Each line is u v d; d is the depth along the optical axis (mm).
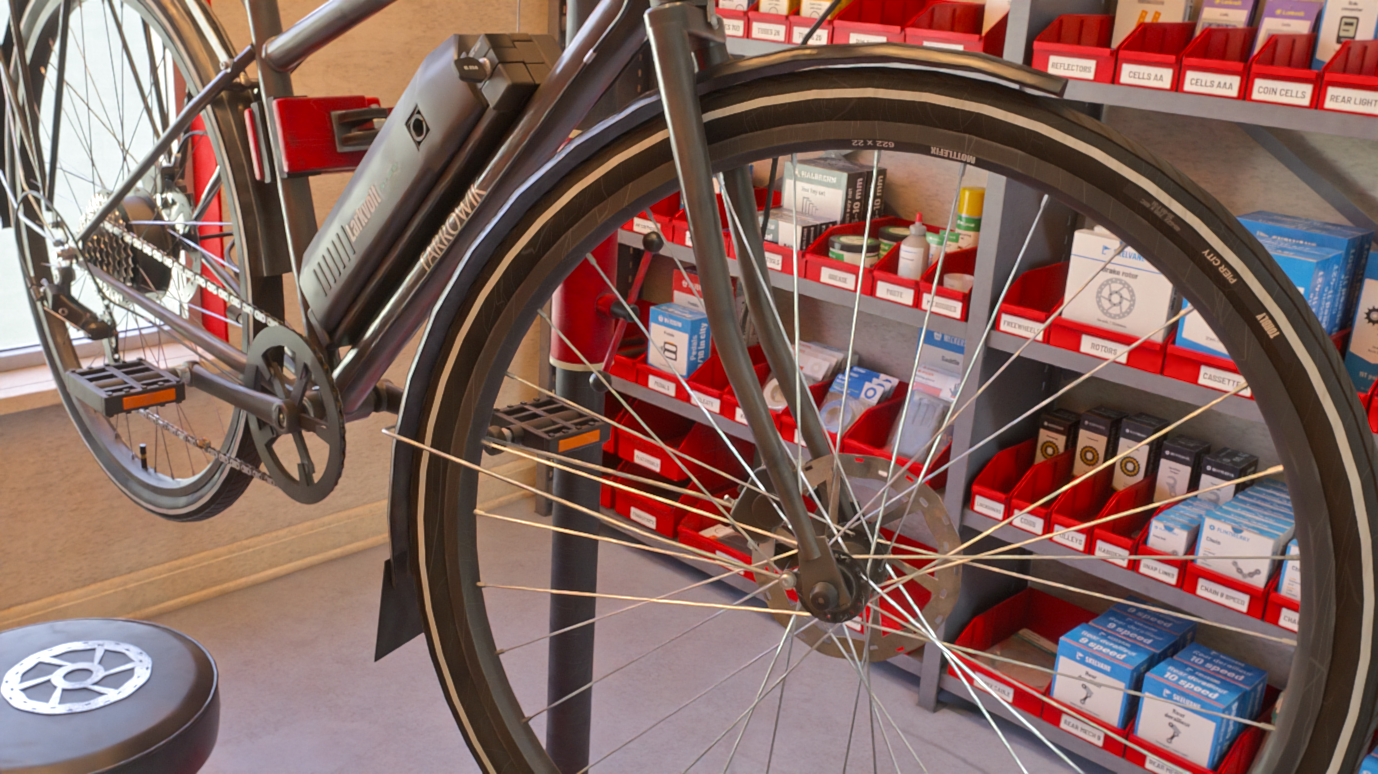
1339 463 807
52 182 1560
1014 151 848
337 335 1272
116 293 1613
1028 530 2449
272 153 1322
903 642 974
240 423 1477
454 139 1073
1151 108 2134
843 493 985
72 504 2683
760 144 904
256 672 2669
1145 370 2231
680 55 873
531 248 969
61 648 1585
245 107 1376
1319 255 2053
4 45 1740
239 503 2964
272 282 1400
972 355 2449
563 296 1649
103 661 1568
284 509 3054
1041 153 843
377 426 3183
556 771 1052
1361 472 805
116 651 1590
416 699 2611
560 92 992
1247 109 2030
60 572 2703
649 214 949
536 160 1051
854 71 876
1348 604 820
